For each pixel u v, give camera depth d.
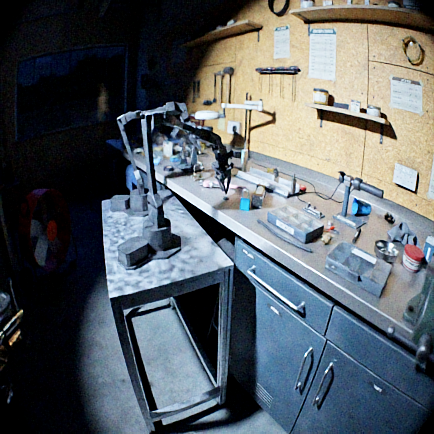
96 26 3.409
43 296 1.635
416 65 0.826
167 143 2.023
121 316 0.754
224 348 1.053
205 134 1.028
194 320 1.813
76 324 1.585
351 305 0.606
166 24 2.968
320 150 1.496
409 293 0.570
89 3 3.134
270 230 0.915
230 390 1.307
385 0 0.844
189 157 1.642
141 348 1.525
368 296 0.586
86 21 3.241
